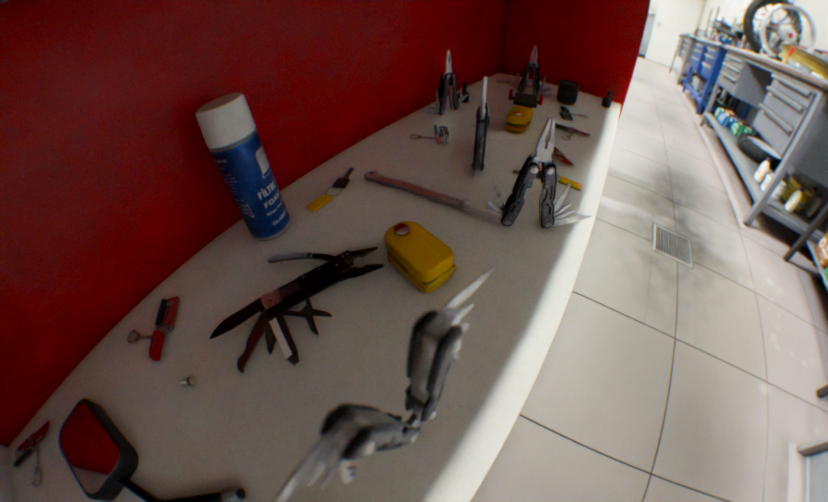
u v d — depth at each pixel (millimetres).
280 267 358
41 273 174
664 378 679
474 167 496
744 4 2062
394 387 257
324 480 102
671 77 4206
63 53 126
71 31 123
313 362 272
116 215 252
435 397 160
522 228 404
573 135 629
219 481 182
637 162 1540
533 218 419
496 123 658
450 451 217
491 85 894
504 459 582
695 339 750
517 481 544
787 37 972
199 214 362
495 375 264
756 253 1006
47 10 91
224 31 274
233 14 271
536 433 620
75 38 130
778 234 1108
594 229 1117
